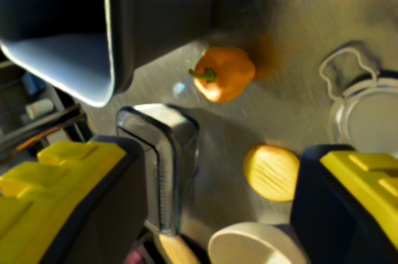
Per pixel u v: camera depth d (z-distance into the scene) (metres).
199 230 0.448
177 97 0.346
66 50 0.247
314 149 0.059
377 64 0.197
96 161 0.052
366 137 0.226
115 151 0.057
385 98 0.203
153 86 0.364
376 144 0.222
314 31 0.216
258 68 0.262
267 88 0.266
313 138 0.258
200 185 0.394
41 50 0.253
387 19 0.180
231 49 0.233
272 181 0.294
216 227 0.415
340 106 0.218
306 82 0.239
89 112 0.503
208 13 0.258
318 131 0.252
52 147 0.055
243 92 0.285
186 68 0.317
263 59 0.255
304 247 0.057
